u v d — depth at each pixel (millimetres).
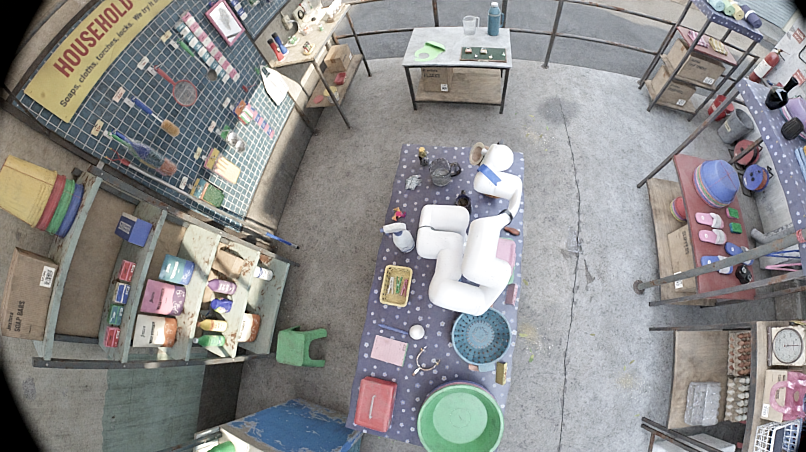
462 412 867
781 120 603
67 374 580
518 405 1496
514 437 1422
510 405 1505
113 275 865
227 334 1425
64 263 504
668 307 1509
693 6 2726
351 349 1792
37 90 399
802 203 480
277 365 1816
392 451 1497
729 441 995
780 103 559
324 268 2042
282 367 1806
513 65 2534
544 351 1593
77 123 612
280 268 1925
